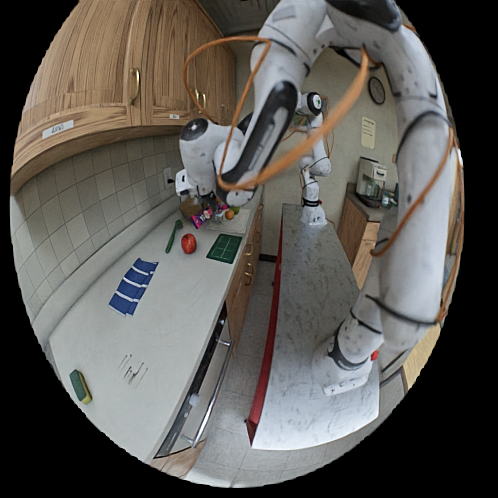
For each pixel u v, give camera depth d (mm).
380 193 1078
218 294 442
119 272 468
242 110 1356
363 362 114
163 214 899
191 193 406
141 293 405
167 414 111
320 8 80
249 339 1005
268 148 235
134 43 233
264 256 1843
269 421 132
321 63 930
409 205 70
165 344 274
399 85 51
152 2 193
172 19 334
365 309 148
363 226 879
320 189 1363
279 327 366
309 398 158
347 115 1020
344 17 56
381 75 641
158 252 618
